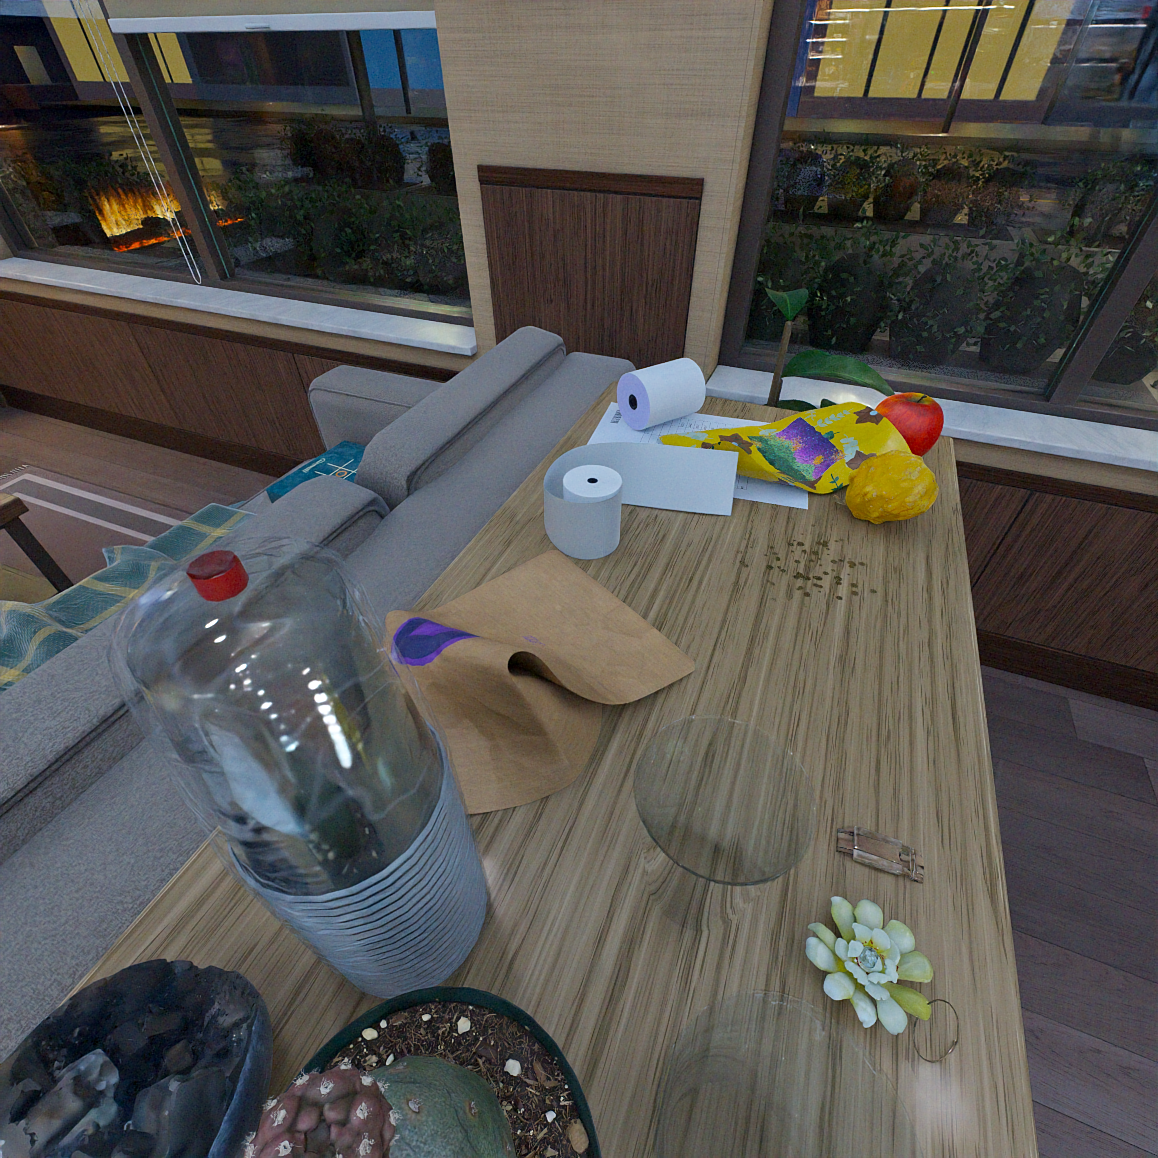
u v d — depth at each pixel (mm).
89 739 423
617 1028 260
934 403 582
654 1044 255
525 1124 173
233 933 288
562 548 502
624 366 987
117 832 395
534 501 563
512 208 1228
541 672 328
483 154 1189
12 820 388
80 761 419
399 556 611
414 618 394
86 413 2381
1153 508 1122
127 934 287
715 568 490
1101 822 1191
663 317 1251
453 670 323
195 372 1958
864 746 365
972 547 1310
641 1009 265
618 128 1072
